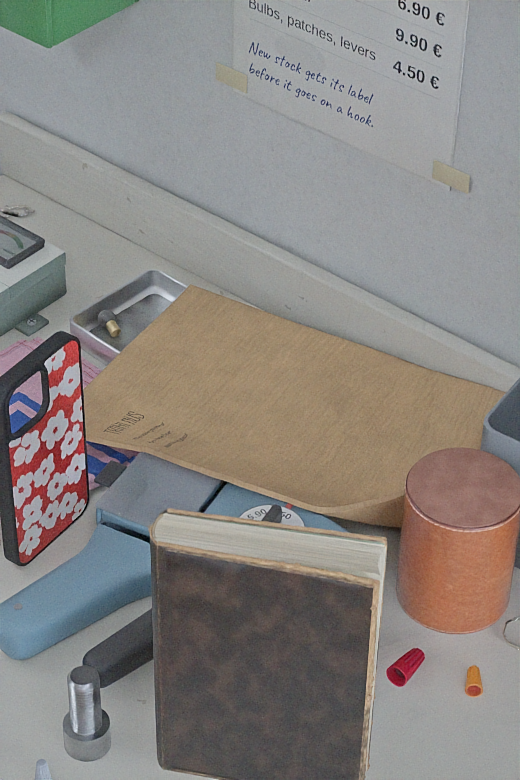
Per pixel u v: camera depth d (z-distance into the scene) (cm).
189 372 143.6
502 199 134.1
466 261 139.6
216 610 107.4
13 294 149.6
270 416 139.9
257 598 106.0
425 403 141.4
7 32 162.3
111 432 136.7
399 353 145.7
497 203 134.6
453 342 141.8
